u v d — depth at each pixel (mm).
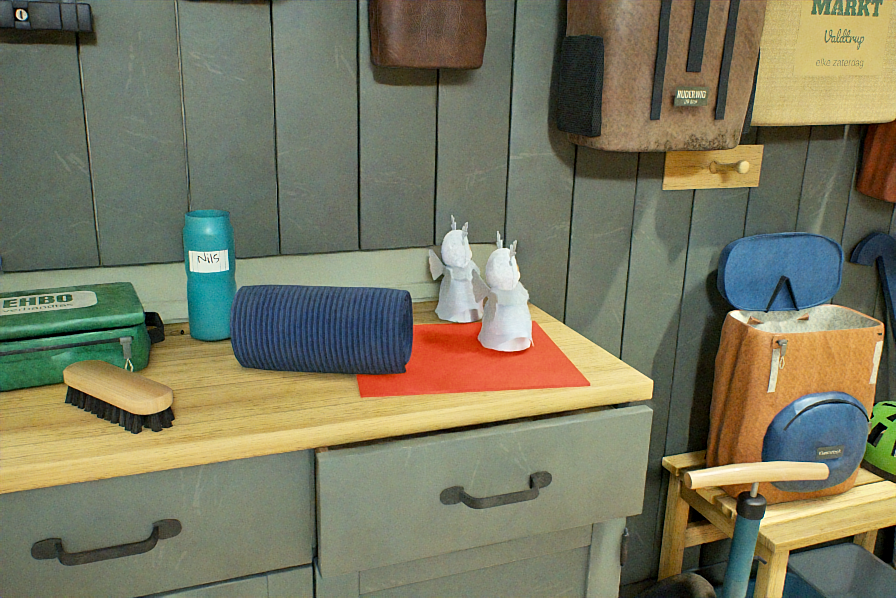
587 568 1169
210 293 1169
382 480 959
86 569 895
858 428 1456
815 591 1767
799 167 1611
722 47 1236
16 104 1095
